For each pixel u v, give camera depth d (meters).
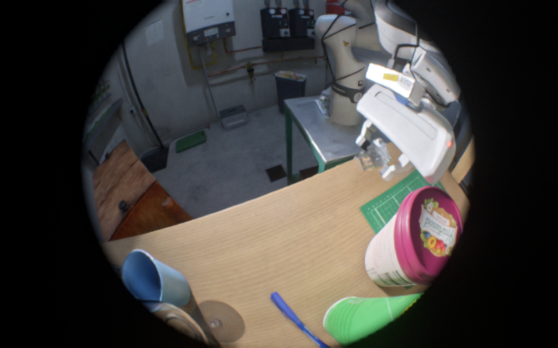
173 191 1.299
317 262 0.189
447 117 0.803
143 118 1.522
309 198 0.261
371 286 0.150
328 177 0.287
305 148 1.585
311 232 0.221
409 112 0.169
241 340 0.107
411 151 0.155
